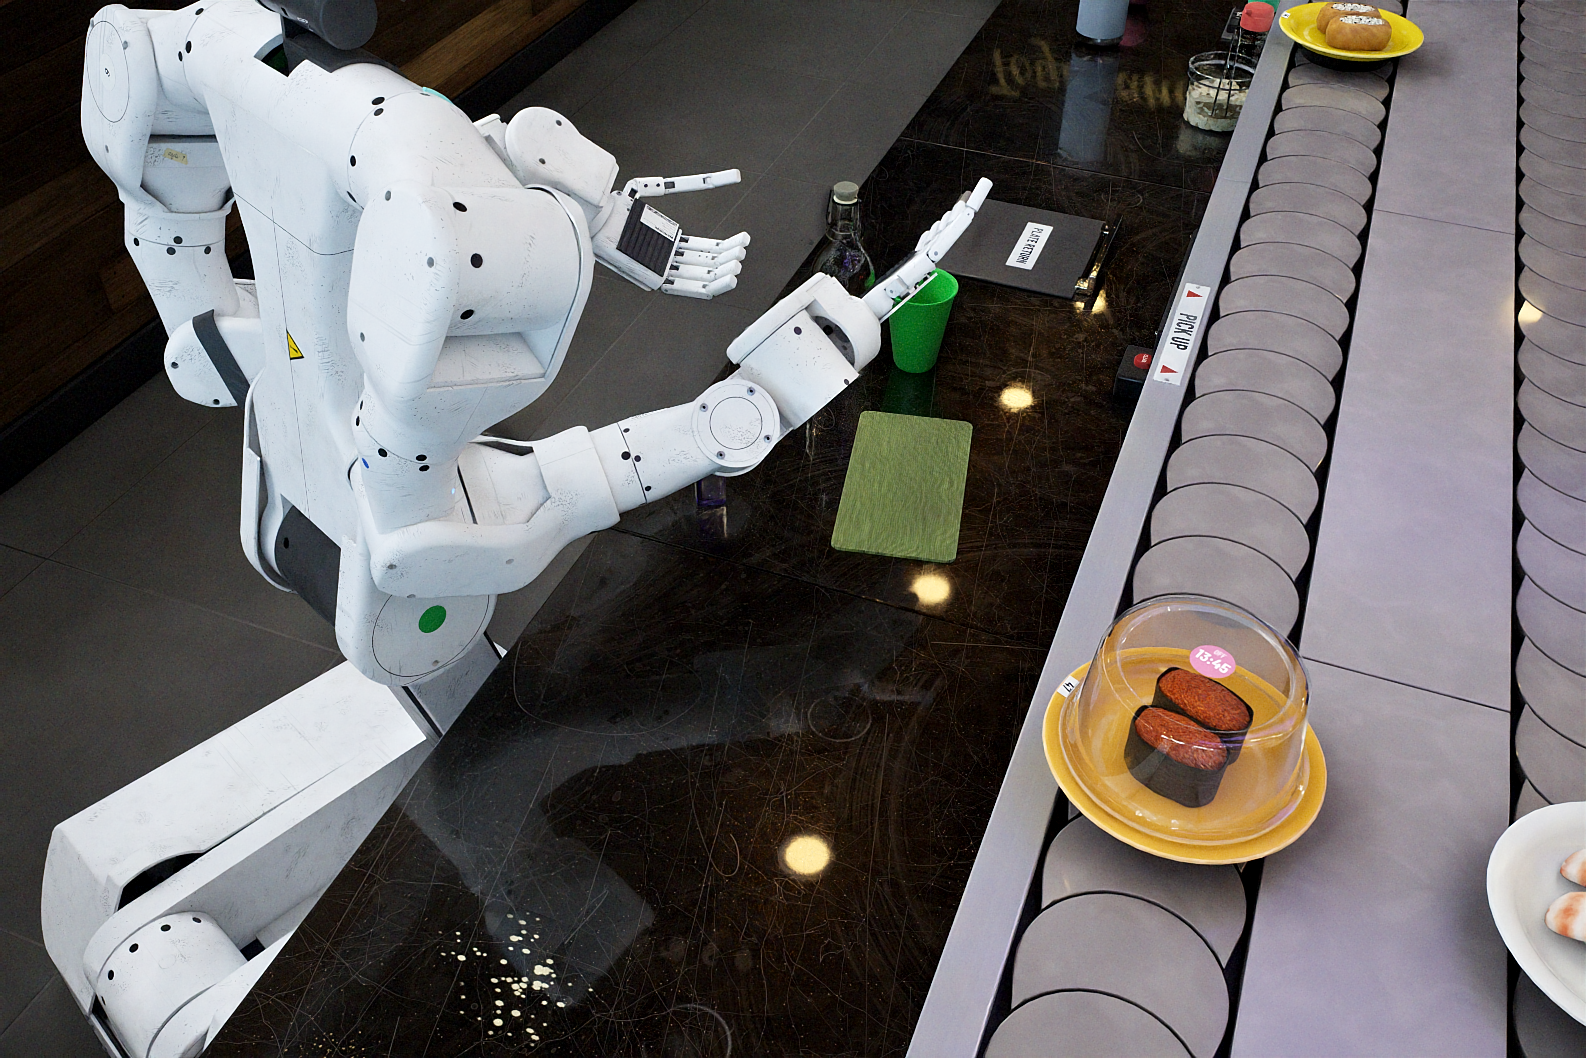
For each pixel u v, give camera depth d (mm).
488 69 3750
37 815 2038
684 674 1275
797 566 1386
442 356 1002
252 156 1102
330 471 1221
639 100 3878
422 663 1330
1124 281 1799
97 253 2658
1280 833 715
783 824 1151
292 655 2284
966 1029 660
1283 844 709
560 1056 997
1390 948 695
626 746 1211
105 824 1563
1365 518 942
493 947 1062
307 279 1113
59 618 2340
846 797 1173
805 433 1549
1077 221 1905
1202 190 1987
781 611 1338
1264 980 681
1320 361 1089
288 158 1059
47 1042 1775
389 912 1084
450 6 3520
